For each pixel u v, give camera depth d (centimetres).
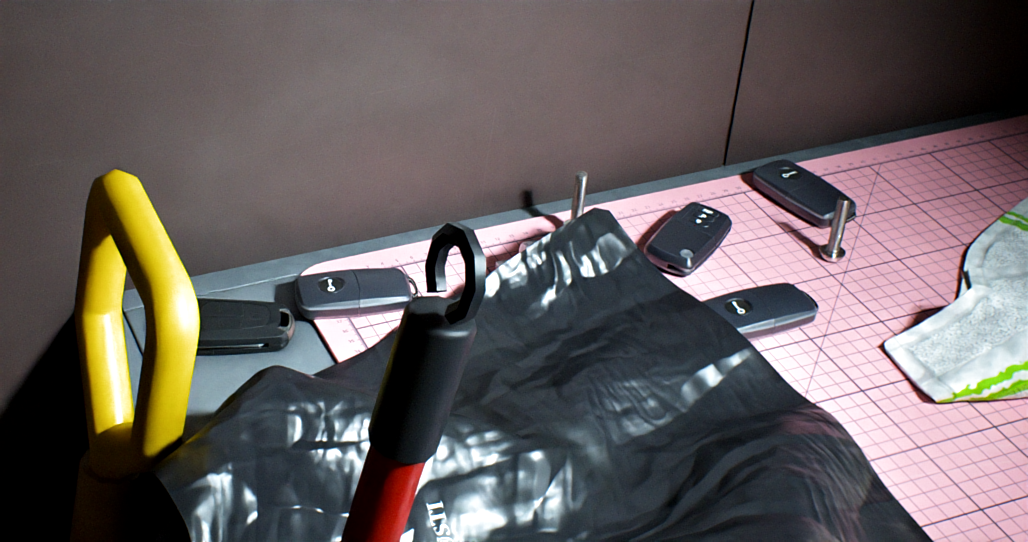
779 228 106.5
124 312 97.9
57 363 100.5
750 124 112.0
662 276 99.0
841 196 101.3
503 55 100.7
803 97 112.5
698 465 85.2
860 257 104.0
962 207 109.2
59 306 98.2
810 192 107.3
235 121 95.8
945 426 90.7
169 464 74.7
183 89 93.3
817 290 100.9
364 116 99.2
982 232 106.7
